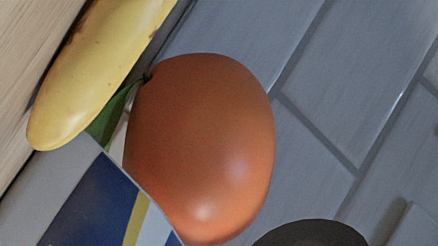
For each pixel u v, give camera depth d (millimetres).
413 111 785
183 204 649
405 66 792
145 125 658
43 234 500
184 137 643
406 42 795
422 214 759
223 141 645
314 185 763
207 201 647
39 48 397
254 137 656
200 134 643
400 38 795
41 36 389
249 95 663
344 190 766
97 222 508
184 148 643
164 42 773
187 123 644
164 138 647
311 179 764
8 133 434
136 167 661
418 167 778
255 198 663
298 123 770
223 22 776
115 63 423
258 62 775
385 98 785
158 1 426
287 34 782
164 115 651
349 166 772
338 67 784
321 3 792
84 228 505
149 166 652
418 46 796
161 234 521
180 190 646
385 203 769
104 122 659
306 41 785
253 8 782
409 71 792
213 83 655
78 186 511
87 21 424
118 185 521
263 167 663
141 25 424
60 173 511
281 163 762
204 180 644
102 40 421
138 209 520
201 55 676
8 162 470
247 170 652
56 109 425
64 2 392
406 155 778
